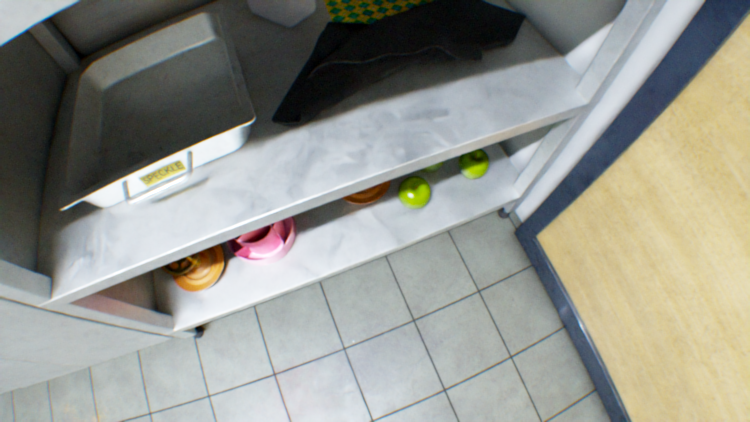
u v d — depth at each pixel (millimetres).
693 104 350
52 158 497
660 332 523
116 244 422
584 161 590
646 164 464
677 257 452
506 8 634
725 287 373
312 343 852
